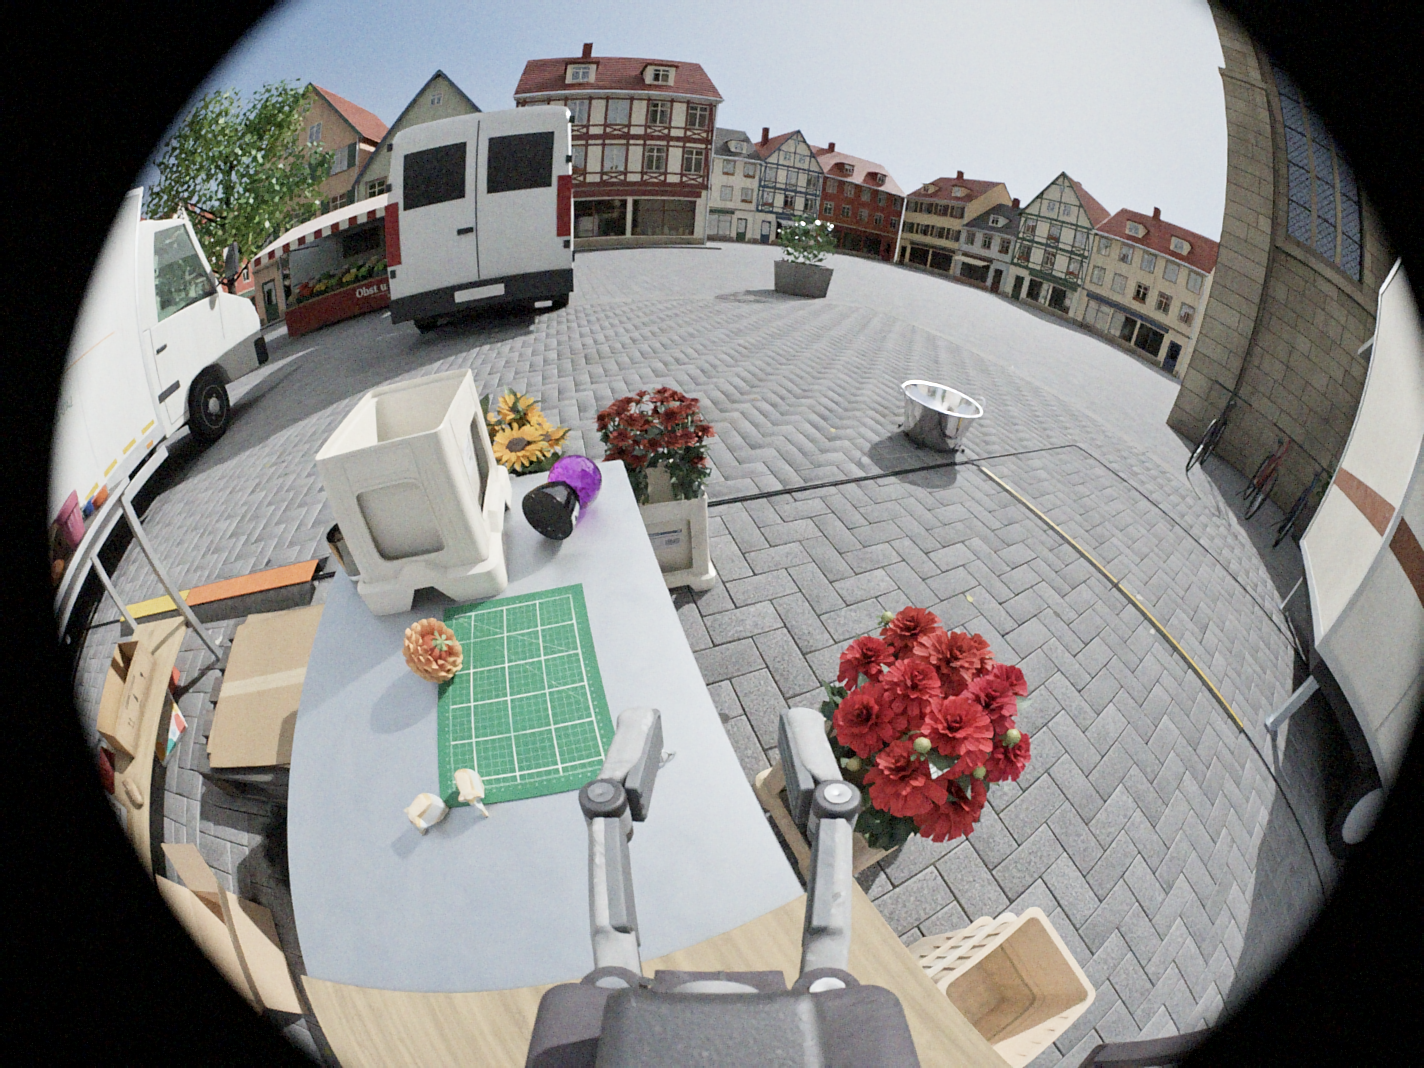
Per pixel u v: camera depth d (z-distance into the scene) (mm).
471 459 601
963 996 337
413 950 163
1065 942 436
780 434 2207
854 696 460
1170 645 1171
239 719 446
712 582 1298
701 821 358
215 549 972
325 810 240
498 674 455
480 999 145
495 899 247
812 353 3572
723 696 1021
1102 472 2442
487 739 385
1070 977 222
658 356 3130
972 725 381
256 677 560
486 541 547
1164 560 1656
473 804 300
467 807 317
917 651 500
